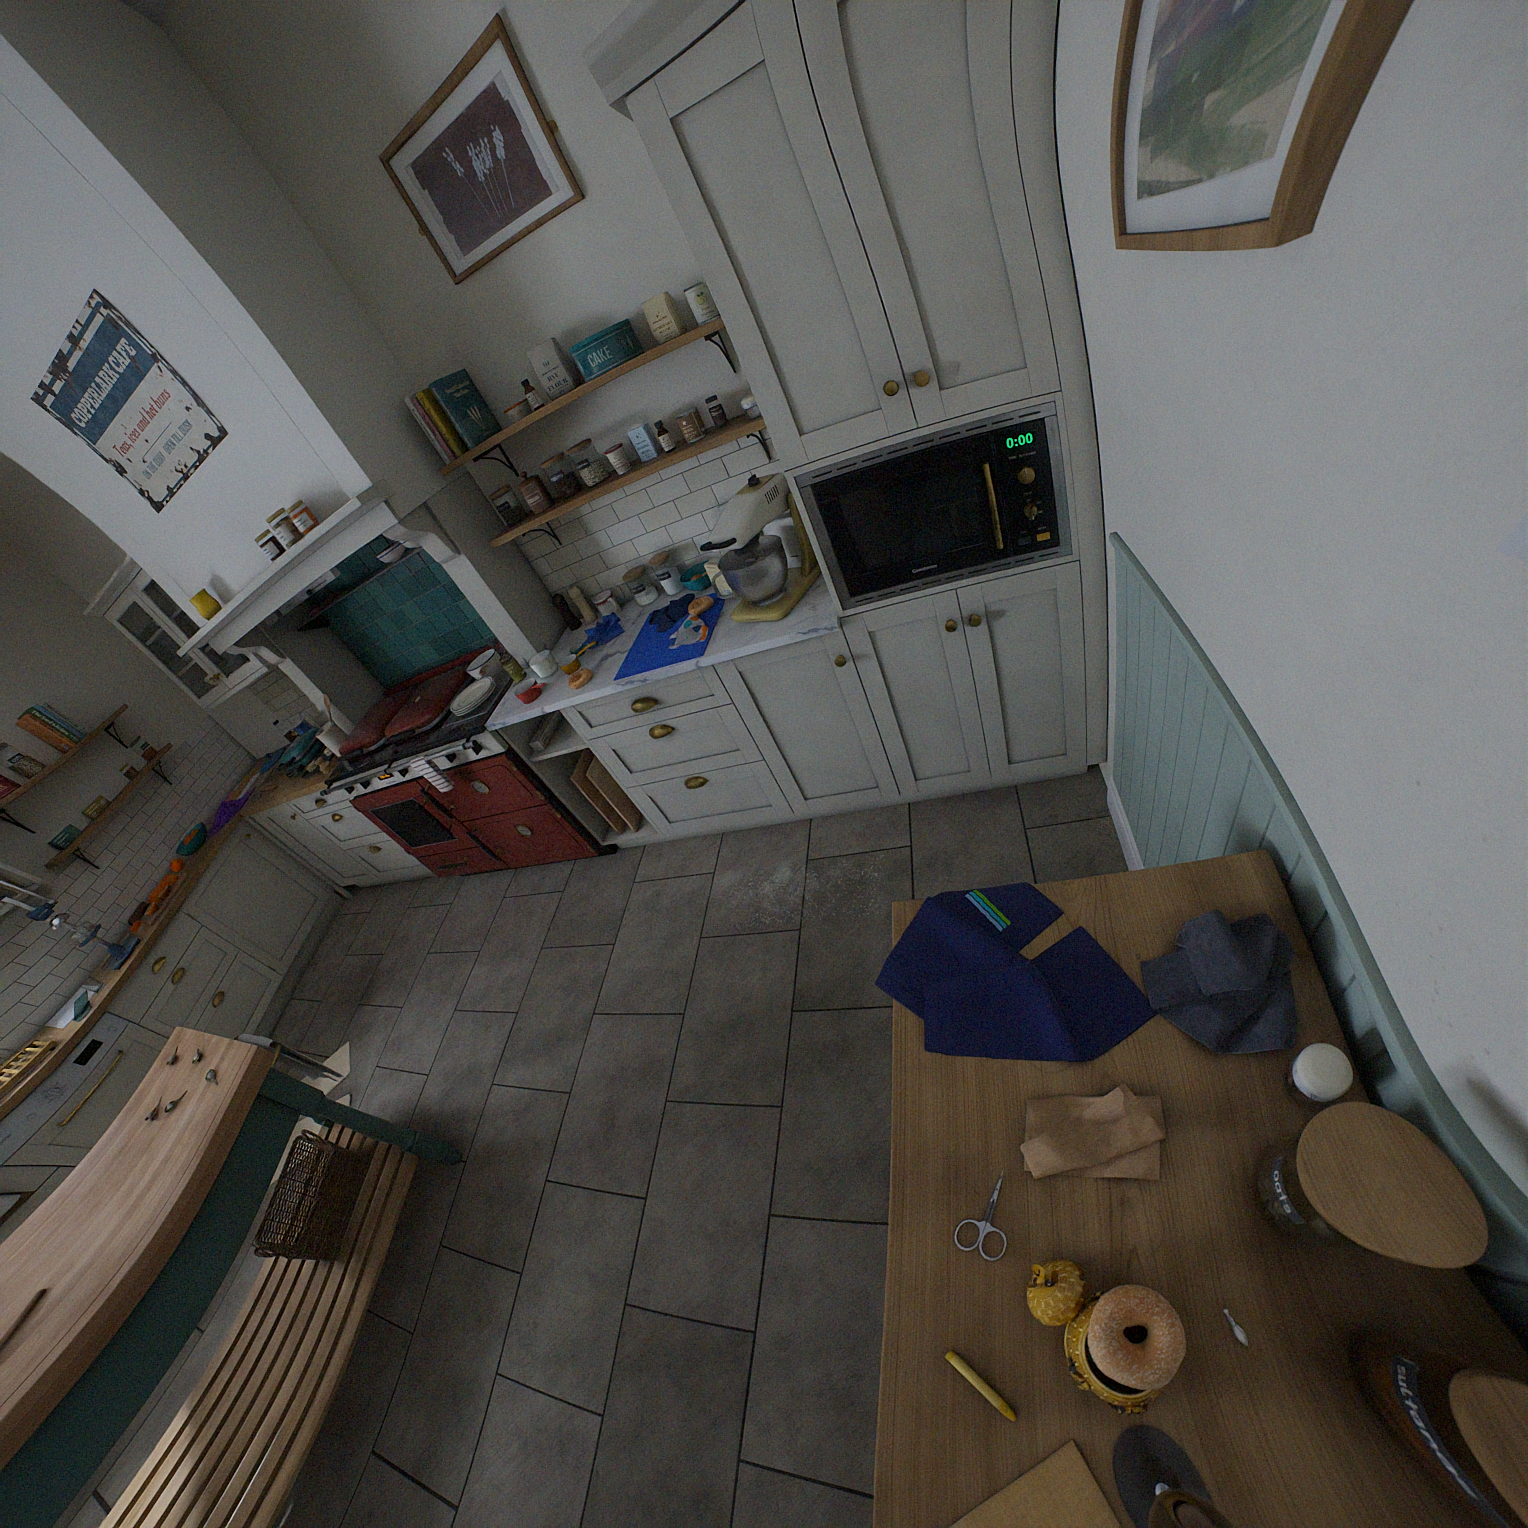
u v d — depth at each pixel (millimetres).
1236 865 730
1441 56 303
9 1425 853
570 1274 1488
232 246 1135
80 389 1322
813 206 896
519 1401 1258
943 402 1150
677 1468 1060
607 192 1262
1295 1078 507
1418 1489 346
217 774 3202
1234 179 420
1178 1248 483
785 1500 962
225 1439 1259
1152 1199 527
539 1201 1686
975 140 773
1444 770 374
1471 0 294
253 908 2876
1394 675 418
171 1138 1204
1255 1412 382
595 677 1935
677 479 1915
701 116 791
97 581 2424
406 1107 2141
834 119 773
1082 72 633
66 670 2433
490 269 1425
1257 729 743
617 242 1368
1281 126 374
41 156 1005
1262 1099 538
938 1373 491
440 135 1158
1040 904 820
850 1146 1495
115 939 2493
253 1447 1219
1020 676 1671
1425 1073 417
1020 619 1532
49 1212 1193
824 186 860
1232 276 477
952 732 1868
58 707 2390
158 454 1457
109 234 1068
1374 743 467
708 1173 1580
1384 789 461
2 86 956
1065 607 1475
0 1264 1131
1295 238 379
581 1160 1741
